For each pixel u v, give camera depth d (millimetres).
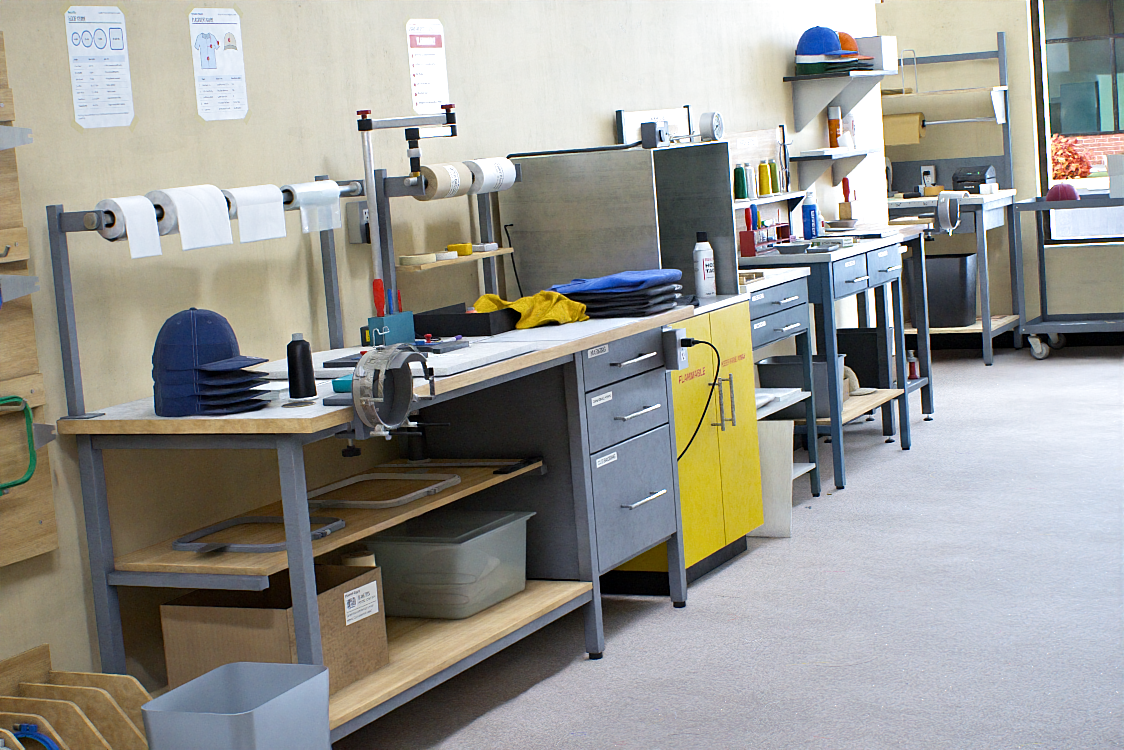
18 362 4479
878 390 8598
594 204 6312
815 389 7950
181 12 5074
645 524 5964
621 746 4881
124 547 4846
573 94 7006
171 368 4479
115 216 4563
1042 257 11472
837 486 7885
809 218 8514
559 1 6924
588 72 7113
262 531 4926
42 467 4542
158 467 4967
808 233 8524
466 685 5528
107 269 4808
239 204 4956
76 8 4721
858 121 9688
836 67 8776
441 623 5311
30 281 4454
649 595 6397
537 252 6422
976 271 11743
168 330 4496
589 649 5687
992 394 10001
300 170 5531
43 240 4611
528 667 5662
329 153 5658
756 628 5885
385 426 4417
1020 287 11056
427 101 6133
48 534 4556
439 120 5791
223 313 5212
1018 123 11515
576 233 6353
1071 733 4695
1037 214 11450
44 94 4620
